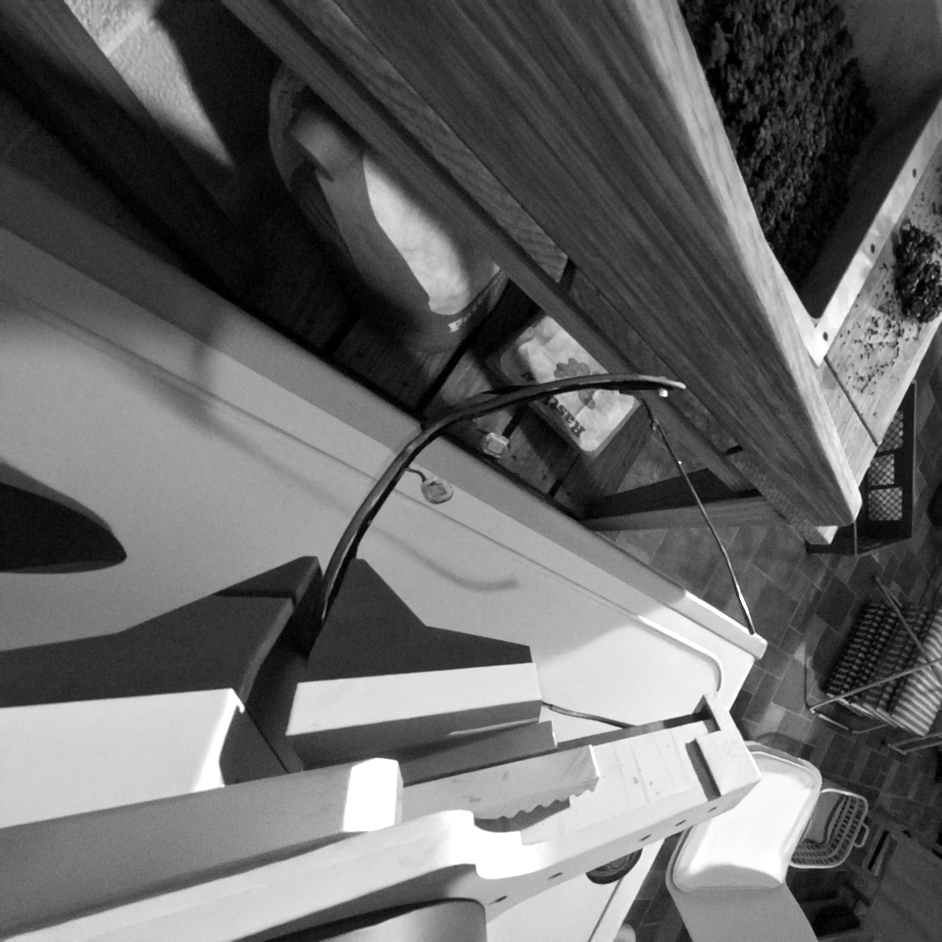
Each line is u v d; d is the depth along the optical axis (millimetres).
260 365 161
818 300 284
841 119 312
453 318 536
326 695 66
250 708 66
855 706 1709
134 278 140
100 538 139
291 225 521
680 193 128
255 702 67
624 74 107
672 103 108
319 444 176
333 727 63
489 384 684
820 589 1664
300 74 173
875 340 314
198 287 149
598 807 82
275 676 75
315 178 327
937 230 333
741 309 158
